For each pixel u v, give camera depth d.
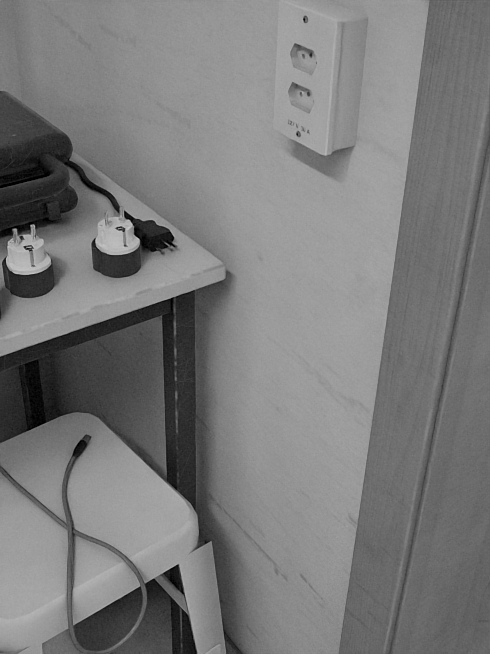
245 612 1.305
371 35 0.728
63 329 0.903
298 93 0.785
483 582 1.052
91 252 1.007
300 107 0.781
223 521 1.268
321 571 1.077
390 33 0.710
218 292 1.073
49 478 1.130
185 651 1.372
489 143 0.659
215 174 0.995
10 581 0.992
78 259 0.993
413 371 0.799
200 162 1.014
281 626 1.219
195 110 0.988
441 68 0.662
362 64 0.745
